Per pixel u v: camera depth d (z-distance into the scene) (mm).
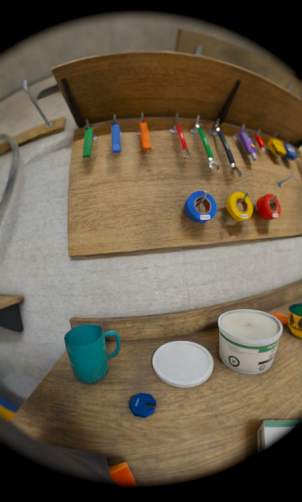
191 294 349
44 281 360
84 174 362
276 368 126
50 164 391
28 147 404
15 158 322
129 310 349
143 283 354
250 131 370
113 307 351
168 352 252
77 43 290
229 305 322
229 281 349
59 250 366
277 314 271
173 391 155
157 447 68
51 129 383
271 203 301
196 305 346
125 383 182
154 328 323
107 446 70
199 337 294
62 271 361
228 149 319
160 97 313
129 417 114
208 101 308
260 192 348
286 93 163
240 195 296
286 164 356
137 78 244
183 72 216
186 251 358
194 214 291
